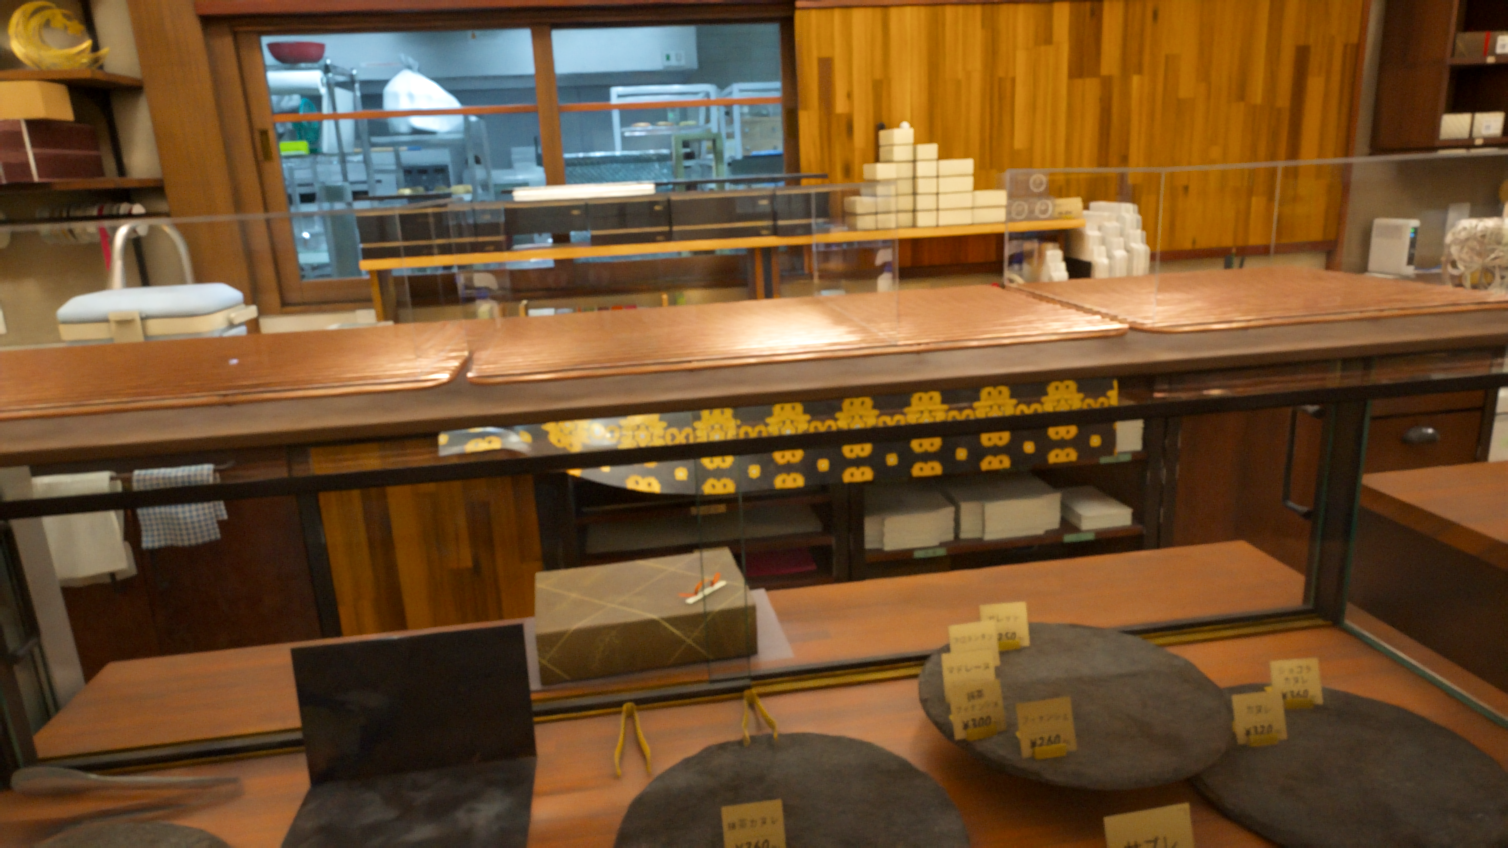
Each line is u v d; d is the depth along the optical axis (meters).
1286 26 2.588
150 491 0.486
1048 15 2.486
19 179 1.987
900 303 0.822
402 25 2.308
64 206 2.216
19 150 1.975
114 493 0.484
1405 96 2.610
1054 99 2.544
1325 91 2.651
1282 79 2.624
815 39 2.415
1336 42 2.620
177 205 2.301
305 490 0.498
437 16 2.307
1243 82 2.610
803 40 2.411
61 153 2.097
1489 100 2.633
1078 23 2.503
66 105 2.040
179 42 2.215
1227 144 2.648
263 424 0.565
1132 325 0.676
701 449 0.524
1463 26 2.692
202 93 2.249
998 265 2.634
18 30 2.022
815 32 2.411
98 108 2.249
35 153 2.002
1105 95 2.562
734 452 0.527
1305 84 2.637
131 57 2.233
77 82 2.084
